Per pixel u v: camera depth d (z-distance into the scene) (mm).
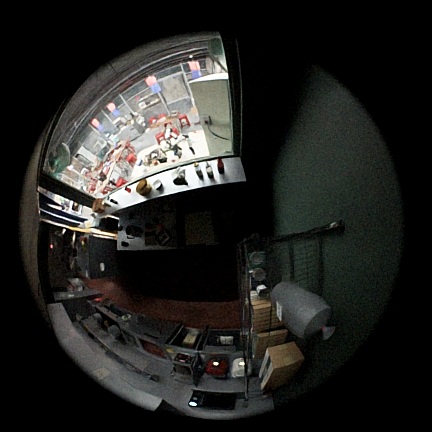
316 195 421
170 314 1947
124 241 1472
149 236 1406
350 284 182
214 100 606
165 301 2028
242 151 819
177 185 963
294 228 704
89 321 1136
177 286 2062
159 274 2174
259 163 966
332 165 256
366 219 135
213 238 1207
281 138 576
